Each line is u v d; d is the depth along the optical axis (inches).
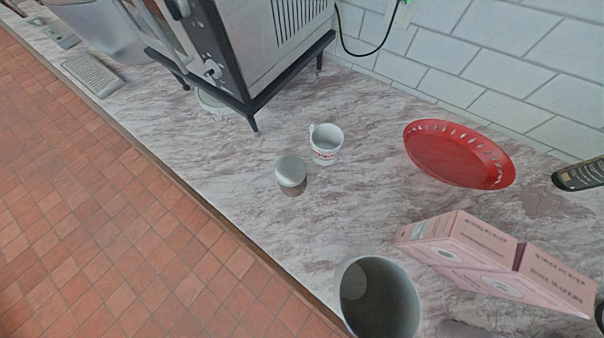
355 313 12.02
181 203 56.05
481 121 20.78
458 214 9.68
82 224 54.68
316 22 17.32
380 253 15.82
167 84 25.63
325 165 19.05
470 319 13.75
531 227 16.19
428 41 18.29
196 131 22.04
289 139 21.03
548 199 17.12
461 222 9.50
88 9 20.25
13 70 86.29
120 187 59.09
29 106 75.99
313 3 15.62
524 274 8.46
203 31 11.10
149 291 46.76
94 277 48.60
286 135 21.28
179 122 22.72
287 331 42.33
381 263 11.02
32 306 46.43
